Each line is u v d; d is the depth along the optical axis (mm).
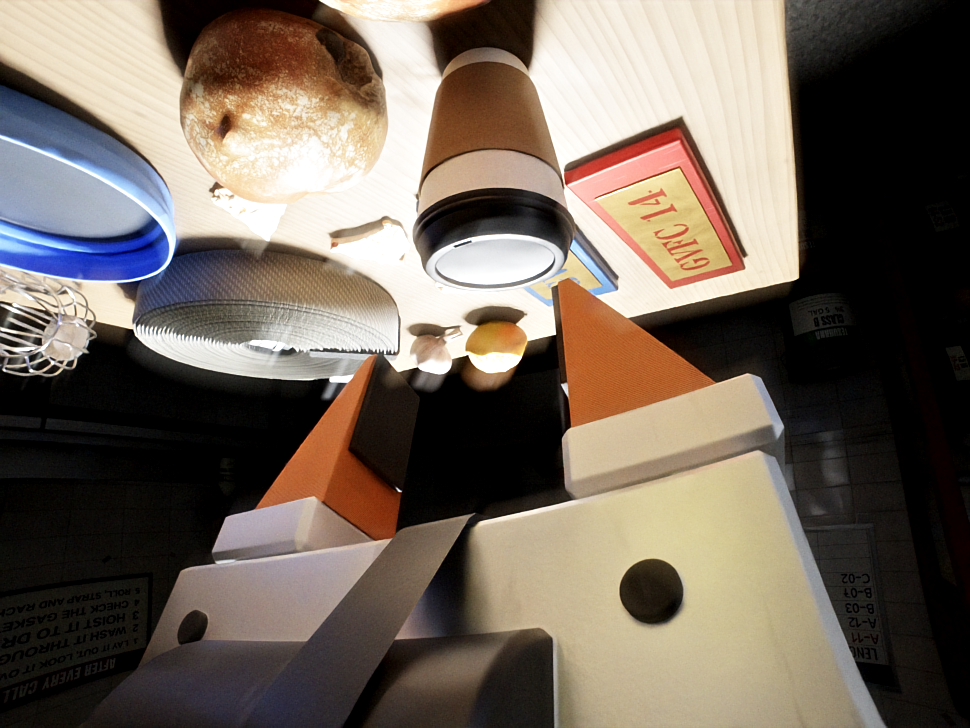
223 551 90
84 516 1690
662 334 1861
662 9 171
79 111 201
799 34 918
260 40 152
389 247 360
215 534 2166
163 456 2011
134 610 1759
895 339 1536
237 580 70
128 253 322
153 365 2059
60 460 1641
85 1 153
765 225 350
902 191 1302
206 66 154
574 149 269
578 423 75
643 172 272
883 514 1462
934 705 1283
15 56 172
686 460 58
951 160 1326
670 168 267
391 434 118
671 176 272
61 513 1624
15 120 179
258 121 164
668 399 65
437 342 585
